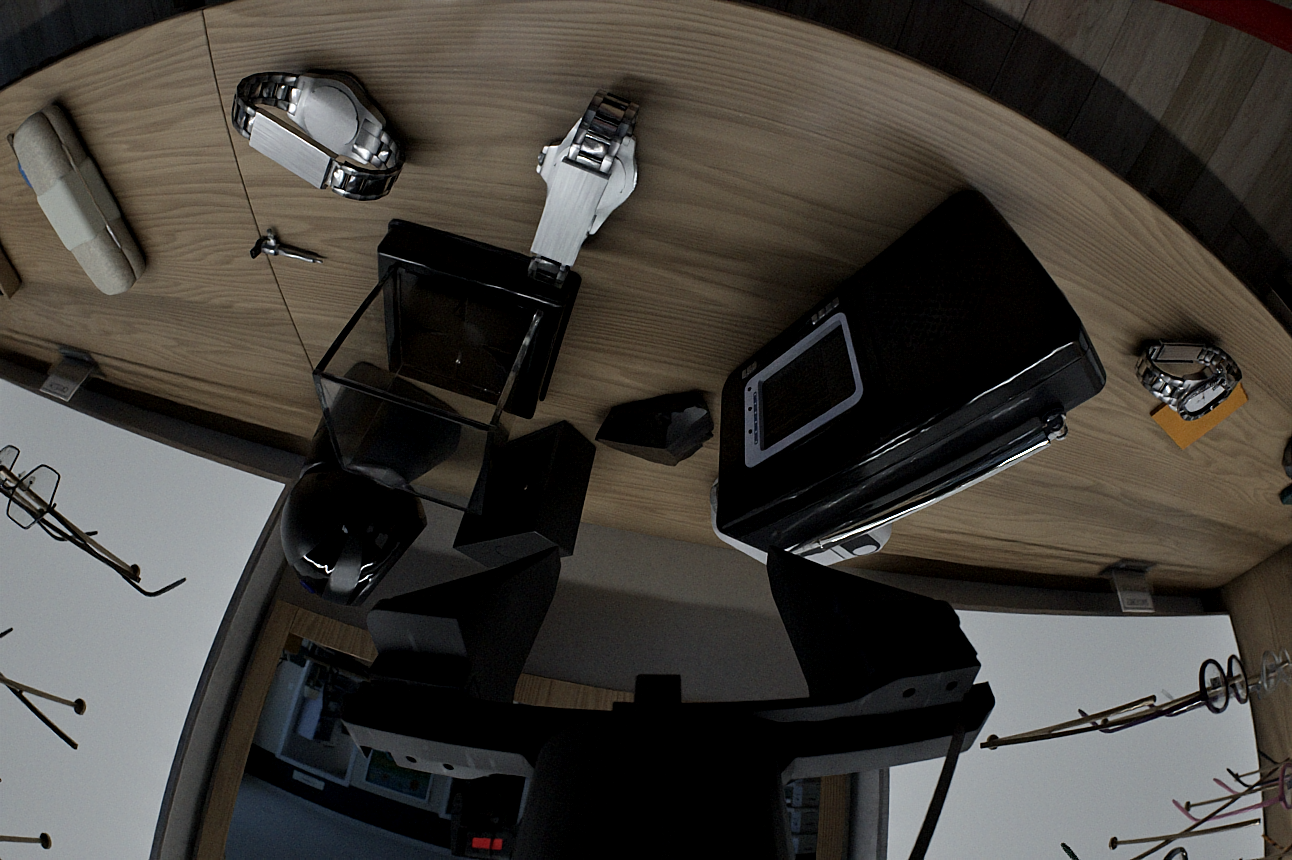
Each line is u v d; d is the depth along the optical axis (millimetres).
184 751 230
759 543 228
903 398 162
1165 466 278
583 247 232
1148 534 362
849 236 205
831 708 99
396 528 289
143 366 368
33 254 247
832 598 126
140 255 244
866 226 199
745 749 84
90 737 202
